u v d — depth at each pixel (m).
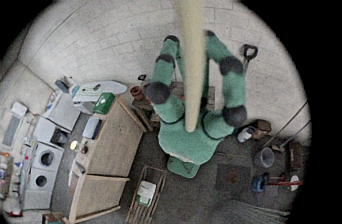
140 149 1.927
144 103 1.233
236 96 0.314
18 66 1.206
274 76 0.524
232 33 0.456
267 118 1.011
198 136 0.555
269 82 0.610
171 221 1.361
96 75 1.494
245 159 1.331
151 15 0.550
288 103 0.612
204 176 1.472
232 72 0.283
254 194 1.087
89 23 0.656
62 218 1.729
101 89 1.462
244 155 1.356
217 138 0.529
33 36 0.685
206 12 0.401
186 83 0.287
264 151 1.140
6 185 1.270
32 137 1.906
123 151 1.546
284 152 1.052
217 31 0.503
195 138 0.558
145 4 0.463
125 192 1.729
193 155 0.560
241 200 1.140
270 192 0.969
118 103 1.236
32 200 1.604
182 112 0.583
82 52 1.055
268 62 0.467
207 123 0.501
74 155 2.365
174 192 1.521
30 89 1.705
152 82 0.517
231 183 1.290
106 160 1.241
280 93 0.607
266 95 0.752
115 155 1.389
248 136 1.207
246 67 0.608
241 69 0.267
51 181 2.209
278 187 0.929
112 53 1.034
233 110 0.342
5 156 1.284
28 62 1.246
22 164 1.671
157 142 1.882
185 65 0.230
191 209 1.350
